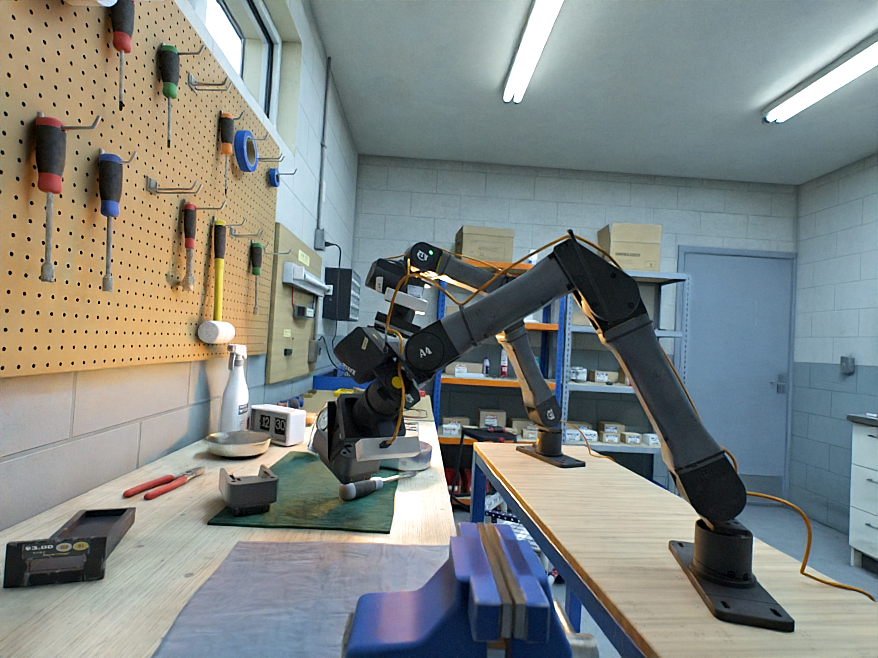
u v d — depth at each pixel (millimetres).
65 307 729
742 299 3901
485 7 2070
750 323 3899
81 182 748
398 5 2088
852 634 480
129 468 959
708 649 442
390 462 1060
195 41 1077
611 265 577
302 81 2064
